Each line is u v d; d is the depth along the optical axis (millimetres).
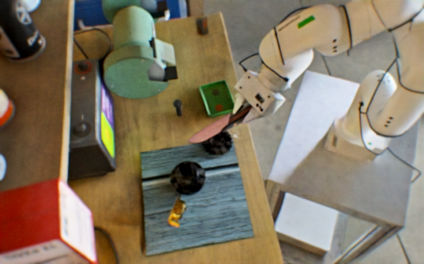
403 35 714
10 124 533
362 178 1060
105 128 1008
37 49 593
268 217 984
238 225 973
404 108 753
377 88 832
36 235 344
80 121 925
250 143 1100
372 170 1072
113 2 1172
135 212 1001
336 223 1730
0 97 511
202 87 1198
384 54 2439
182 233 966
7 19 527
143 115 1161
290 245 1683
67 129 539
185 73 1244
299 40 719
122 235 971
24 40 566
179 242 955
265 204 1003
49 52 602
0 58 598
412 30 701
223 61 1267
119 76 1039
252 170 1055
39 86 567
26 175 492
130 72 1032
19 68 586
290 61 772
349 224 1876
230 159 1071
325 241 1590
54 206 358
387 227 1026
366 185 1049
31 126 530
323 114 1173
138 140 1115
